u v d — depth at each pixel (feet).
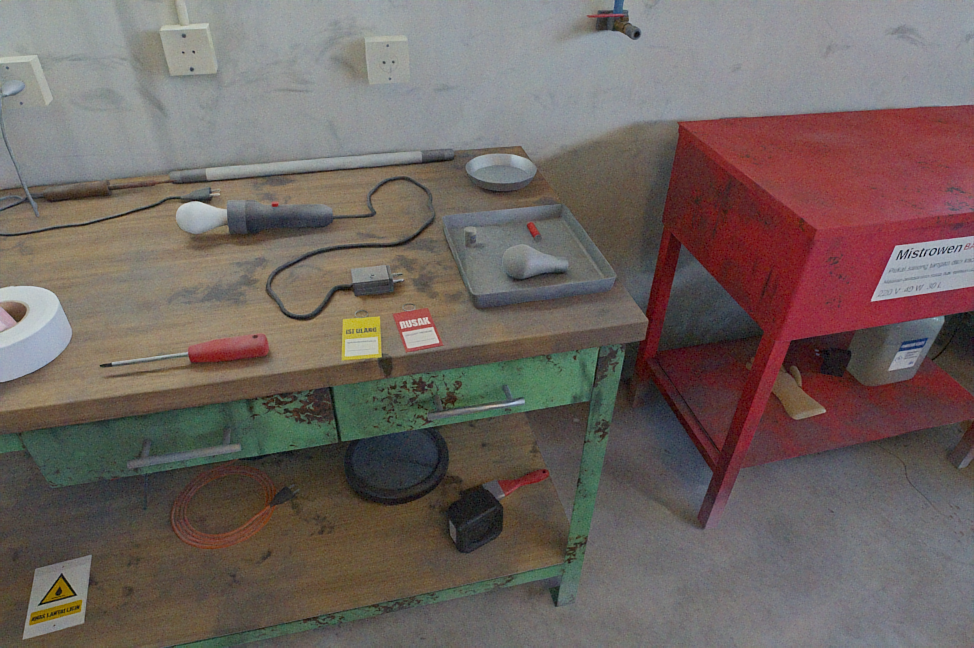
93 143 4.286
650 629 4.824
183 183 4.356
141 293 3.330
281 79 4.350
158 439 3.011
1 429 2.685
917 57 5.492
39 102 3.935
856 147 4.703
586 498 4.166
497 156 4.583
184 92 4.244
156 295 3.319
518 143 5.067
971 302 4.508
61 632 4.019
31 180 4.322
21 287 3.047
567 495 5.797
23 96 3.892
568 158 5.254
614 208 5.659
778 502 5.780
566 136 5.132
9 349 2.720
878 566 5.275
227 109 4.377
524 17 4.503
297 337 3.075
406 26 4.347
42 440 2.850
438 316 3.234
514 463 5.235
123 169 4.436
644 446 6.282
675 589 5.089
